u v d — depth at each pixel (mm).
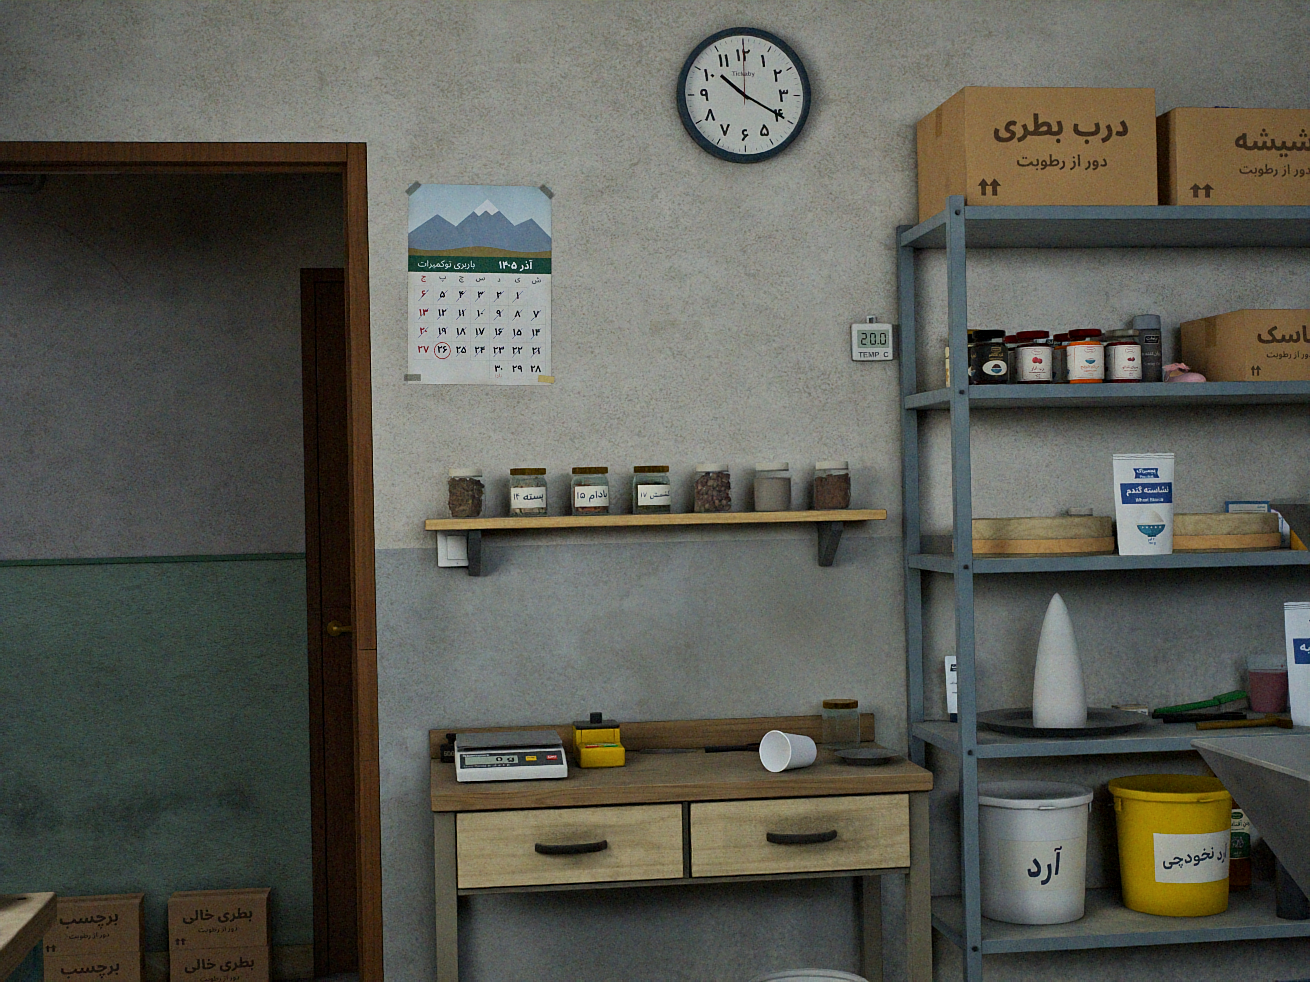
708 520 3638
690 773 3435
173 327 5227
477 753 3432
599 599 3769
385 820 3708
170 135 3668
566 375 3765
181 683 5219
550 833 3298
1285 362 3615
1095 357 3542
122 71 3658
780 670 3816
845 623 3834
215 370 5240
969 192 3494
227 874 5229
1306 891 1467
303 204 5277
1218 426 3945
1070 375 3563
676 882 3343
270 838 5246
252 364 5254
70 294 5191
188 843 5216
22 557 5166
